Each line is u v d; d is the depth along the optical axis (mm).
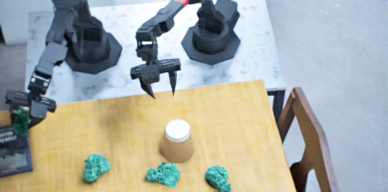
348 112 3456
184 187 2307
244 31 2817
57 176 2332
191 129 2447
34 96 2197
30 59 2727
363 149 3325
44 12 2880
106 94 2623
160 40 2787
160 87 2644
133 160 2370
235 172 2342
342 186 3204
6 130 2426
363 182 3217
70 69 2697
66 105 2510
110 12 2880
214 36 2687
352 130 3391
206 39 2678
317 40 3744
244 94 2540
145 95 2537
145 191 2298
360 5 3902
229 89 2554
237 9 2853
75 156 2380
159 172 2314
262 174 2337
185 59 2727
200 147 2402
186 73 2685
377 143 3346
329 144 3342
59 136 2429
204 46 2707
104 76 2676
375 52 3693
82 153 2387
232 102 2518
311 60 3659
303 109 2289
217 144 2409
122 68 2700
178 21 2850
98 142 2414
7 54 3683
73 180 2323
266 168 2351
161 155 2382
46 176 2332
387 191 3188
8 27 3630
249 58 2731
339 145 3339
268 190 2300
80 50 2660
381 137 3367
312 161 2229
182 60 2724
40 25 2836
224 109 2500
